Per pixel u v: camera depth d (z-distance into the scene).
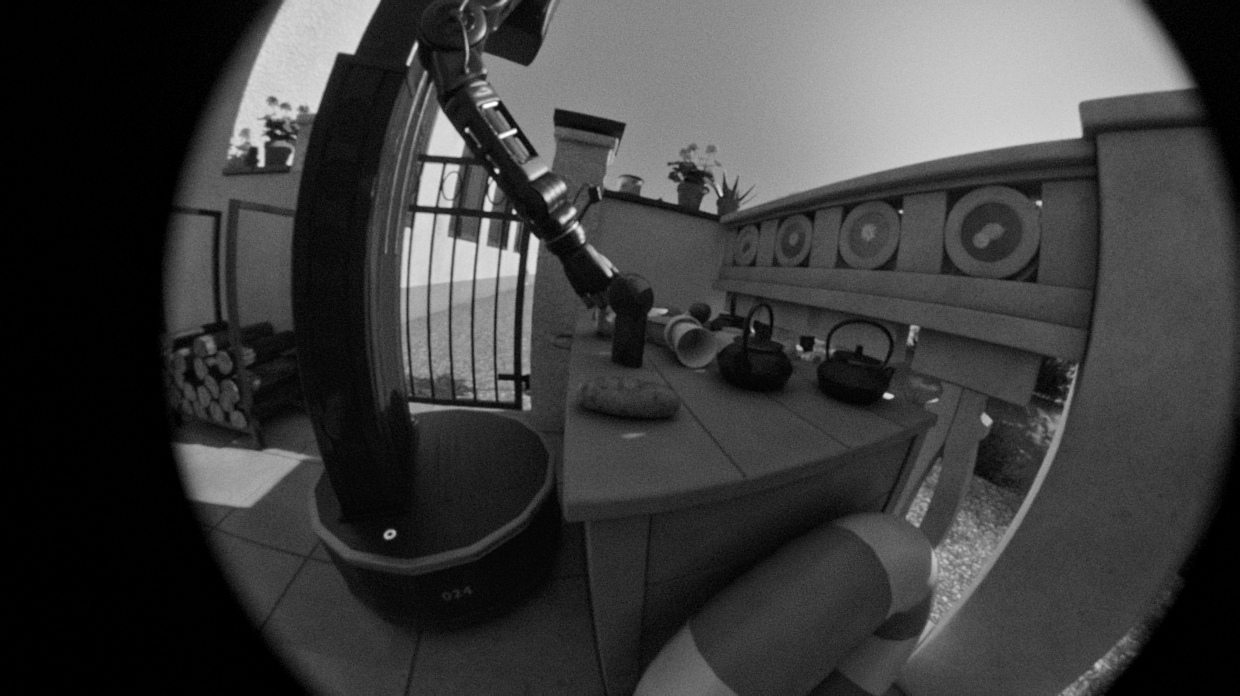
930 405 0.419
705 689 0.117
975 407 0.345
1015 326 0.276
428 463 0.397
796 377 0.481
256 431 0.279
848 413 0.337
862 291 0.558
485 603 0.280
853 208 0.627
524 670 0.240
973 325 0.334
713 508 0.207
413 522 0.268
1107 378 0.151
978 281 0.343
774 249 0.872
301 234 0.158
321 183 0.163
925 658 0.229
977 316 0.329
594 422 0.237
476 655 0.231
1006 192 0.298
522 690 0.206
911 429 0.306
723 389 0.376
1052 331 0.229
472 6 0.173
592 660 0.295
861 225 0.581
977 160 0.308
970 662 0.171
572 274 0.407
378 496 0.251
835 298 0.599
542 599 0.388
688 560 0.209
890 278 0.497
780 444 0.246
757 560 0.228
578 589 0.436
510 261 5.643
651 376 0.384
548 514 0.449
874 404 0.379
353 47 0.583
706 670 0.129
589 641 0.330
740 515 0.222
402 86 0.201
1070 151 0.181
